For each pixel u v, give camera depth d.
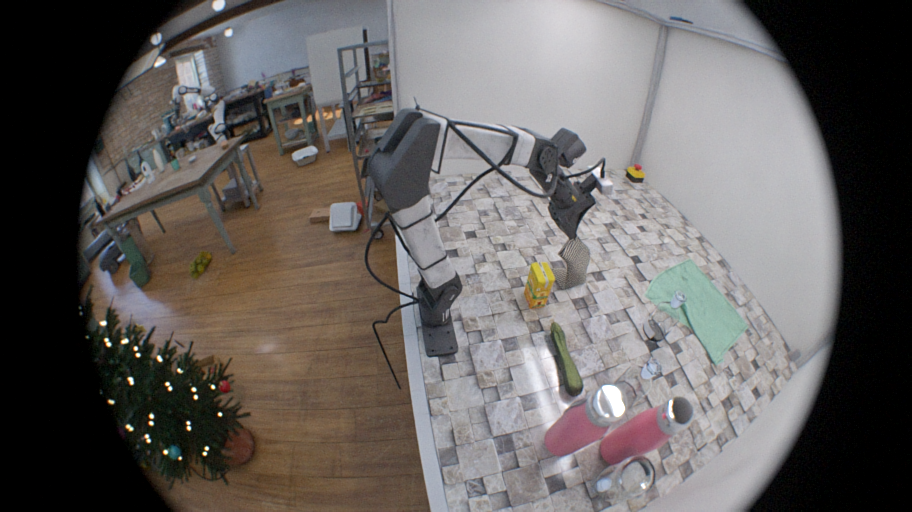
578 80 0.962
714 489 0.215
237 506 0.772
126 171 2.786
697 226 0.951
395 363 1.476
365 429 1.200
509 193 1.072
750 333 0.579
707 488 0.236
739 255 0.747
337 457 1.079
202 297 1.717
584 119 1.089
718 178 0.795
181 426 0.621
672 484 0.351
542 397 0.530
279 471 0.972
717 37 0.547
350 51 2.692
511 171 1.205
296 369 1.401
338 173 3.049
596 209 1.014
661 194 1.139
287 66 6.353
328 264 2.006
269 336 1.539
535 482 0.405
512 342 0.627
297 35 5.798
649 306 0.686
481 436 0.477
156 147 2.715
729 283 0.733
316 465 1.033
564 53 0.878
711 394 0.476
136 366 0.511
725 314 0.641
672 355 0.571
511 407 0.518
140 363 0.518
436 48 0.813
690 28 0.640
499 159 0.446
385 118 1.918
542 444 0.459
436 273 0.536
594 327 0.648
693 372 0.528
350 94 1.511
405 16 0.713
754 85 0.504
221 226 1.890
